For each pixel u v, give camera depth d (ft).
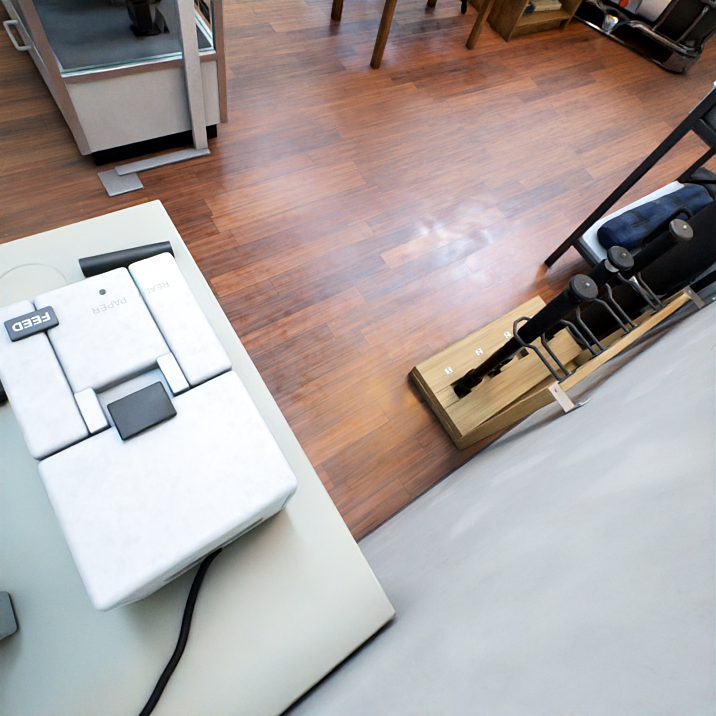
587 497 1.133
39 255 1.344
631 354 3.578
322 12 6.375
